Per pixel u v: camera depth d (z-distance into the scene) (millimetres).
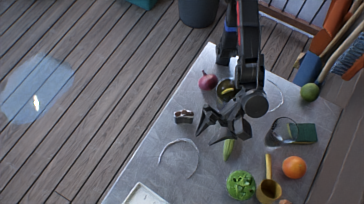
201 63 1156
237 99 764
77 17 2333
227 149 995
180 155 1017
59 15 2337
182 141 1036
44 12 2352
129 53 2215
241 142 1037
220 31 2303
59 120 2019
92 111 2034
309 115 1080
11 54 2196
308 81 1597
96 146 1942
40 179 1856
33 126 1987
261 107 699
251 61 733
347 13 1639
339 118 1078
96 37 2264
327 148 1032
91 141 1954
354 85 1114
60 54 2202
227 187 878
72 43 2241
